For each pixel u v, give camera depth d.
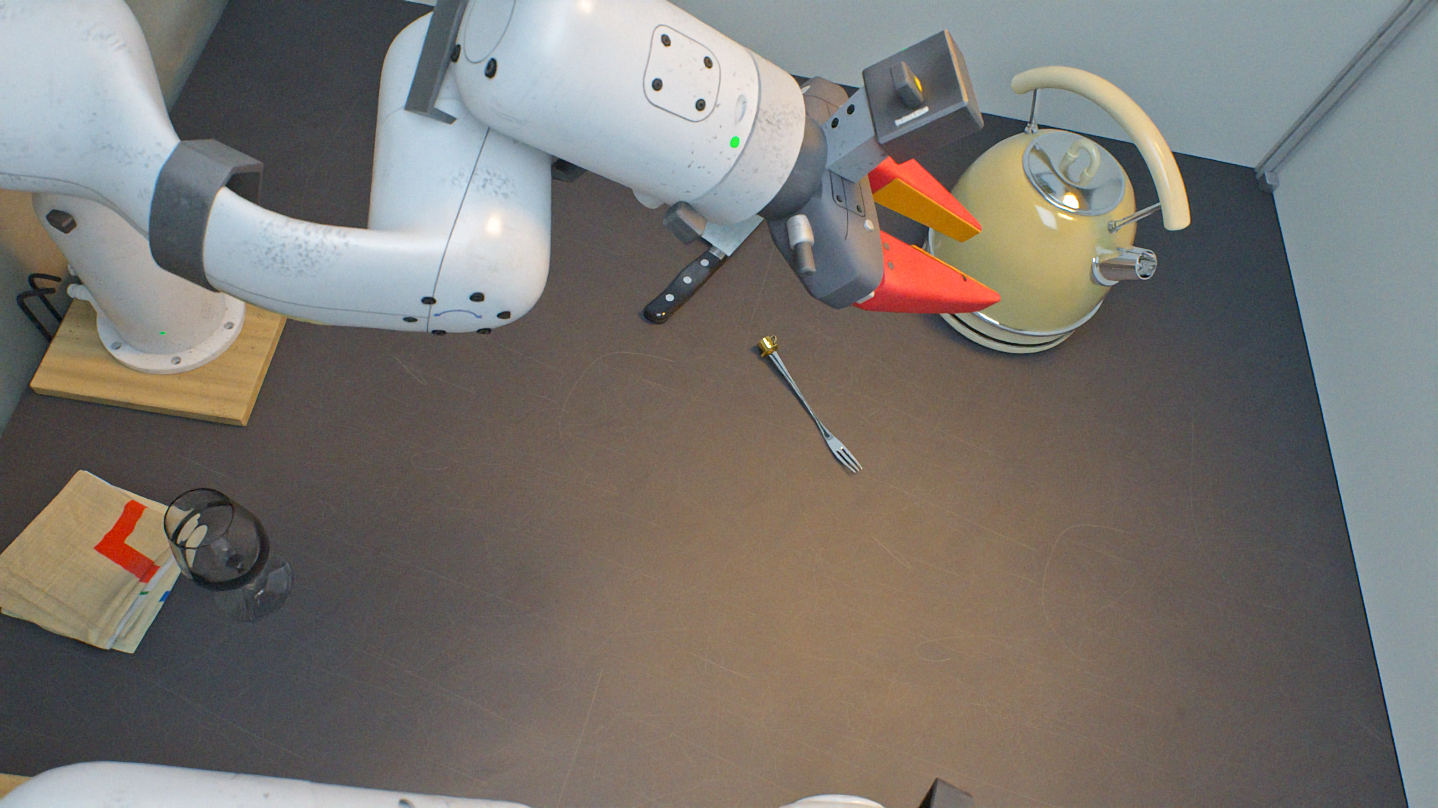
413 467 0.913
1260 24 1.104
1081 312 1.021
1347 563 1.023
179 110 1.064
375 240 0.374
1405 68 1.069
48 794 0.259
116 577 0.806
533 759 0.808
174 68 1.142
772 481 0.964
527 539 0.897
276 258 0.370
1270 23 1.102
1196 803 0.877
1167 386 1.096
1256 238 1.231
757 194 0.430
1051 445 1.035
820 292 0.472
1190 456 1.056
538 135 0.377
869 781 0.842
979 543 0.967
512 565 0.883
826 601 0.914
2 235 0.905
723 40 0.408
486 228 0.391
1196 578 0.986
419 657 0.833
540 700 0.832
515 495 0.915
